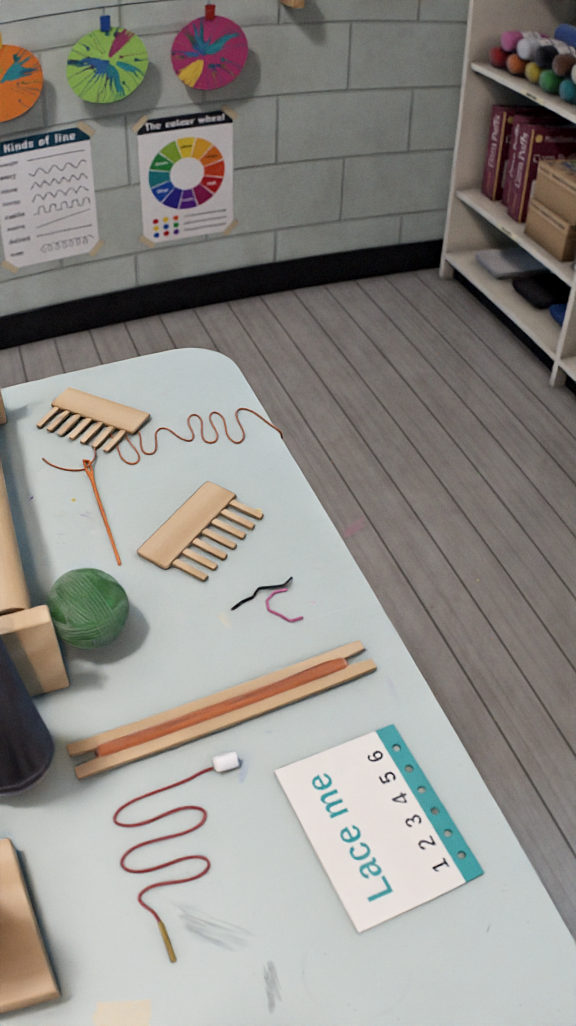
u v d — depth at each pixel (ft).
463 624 5.181
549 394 6.901
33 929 1.638
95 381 3.135
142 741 2.042
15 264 6.789
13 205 6.418
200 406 3.027
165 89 6.206
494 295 7.476
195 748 2.064
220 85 6.169
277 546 2.552
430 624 5.181
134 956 1.675
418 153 7.424
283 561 2.510
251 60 6.271
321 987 1.633
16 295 6.994
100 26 5.474
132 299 7.437
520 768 4.457
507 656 5.005
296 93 6.616
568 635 5.114
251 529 2.600
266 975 1.653
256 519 2.631
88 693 2.171
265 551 2.537
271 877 1.823
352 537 5.696
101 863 1.834
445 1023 1.564
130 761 2.018
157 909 1.759
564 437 6.498
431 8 6.394
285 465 2.808
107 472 2.775
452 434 6.484
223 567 2.490
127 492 2.709
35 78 5.584
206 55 5.940
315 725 2.117
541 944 1.685
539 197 6.589
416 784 1.985
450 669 4.941
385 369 7.078
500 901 1.768
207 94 6.362
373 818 1.921
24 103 5.694
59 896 1.768
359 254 7.974
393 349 7.298
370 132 7.111
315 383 6.914
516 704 4.759
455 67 6.887
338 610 2.382
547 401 6.830
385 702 2.166
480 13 6.320
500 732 4.627
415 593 5.357
